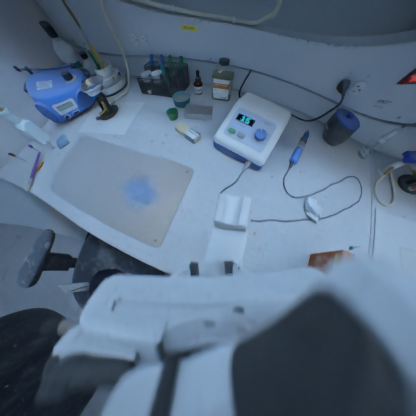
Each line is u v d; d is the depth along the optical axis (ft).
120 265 2.188
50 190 1.481
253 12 1.768
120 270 2.140
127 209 1.409
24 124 1.441
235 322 0.258
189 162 1.540
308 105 1.588
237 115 1.382
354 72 1.087
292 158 1.390
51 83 1.456
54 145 1.681
